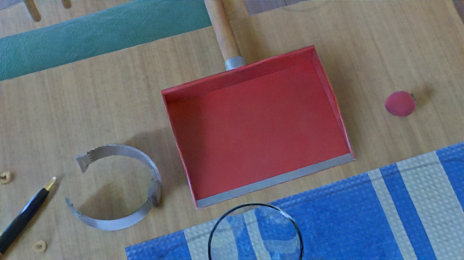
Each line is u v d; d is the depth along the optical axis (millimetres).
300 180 683
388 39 739
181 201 682
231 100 719
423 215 659
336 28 748
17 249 673
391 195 668
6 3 1715
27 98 737
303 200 671
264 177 685
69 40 1081
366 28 745
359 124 703
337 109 689
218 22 728
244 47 745
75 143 713
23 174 703
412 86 716
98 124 720
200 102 721
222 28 725
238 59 713
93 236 674
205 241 661
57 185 696
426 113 703
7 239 666
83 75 744
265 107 714
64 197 691
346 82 722
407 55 730
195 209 678
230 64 712
